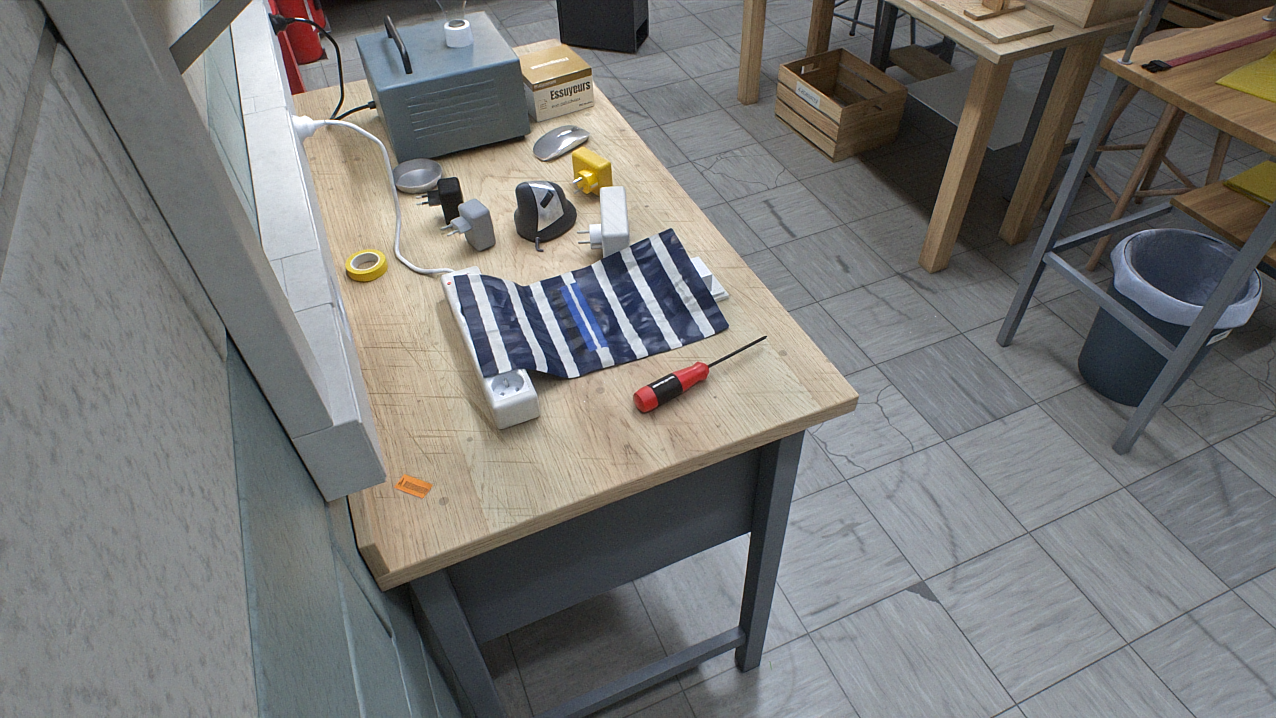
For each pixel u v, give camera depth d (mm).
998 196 2745
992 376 2160
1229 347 2199
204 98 752
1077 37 1947
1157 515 1833
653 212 1235
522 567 1080
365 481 685
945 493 1900
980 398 2106
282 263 779
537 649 1665
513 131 1373
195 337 457
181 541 330
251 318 533
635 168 1325
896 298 2398
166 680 272
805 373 980
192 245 483
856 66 3068
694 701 1577
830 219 2693
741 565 1784
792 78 2985
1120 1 1952
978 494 1895
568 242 1188
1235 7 3281
